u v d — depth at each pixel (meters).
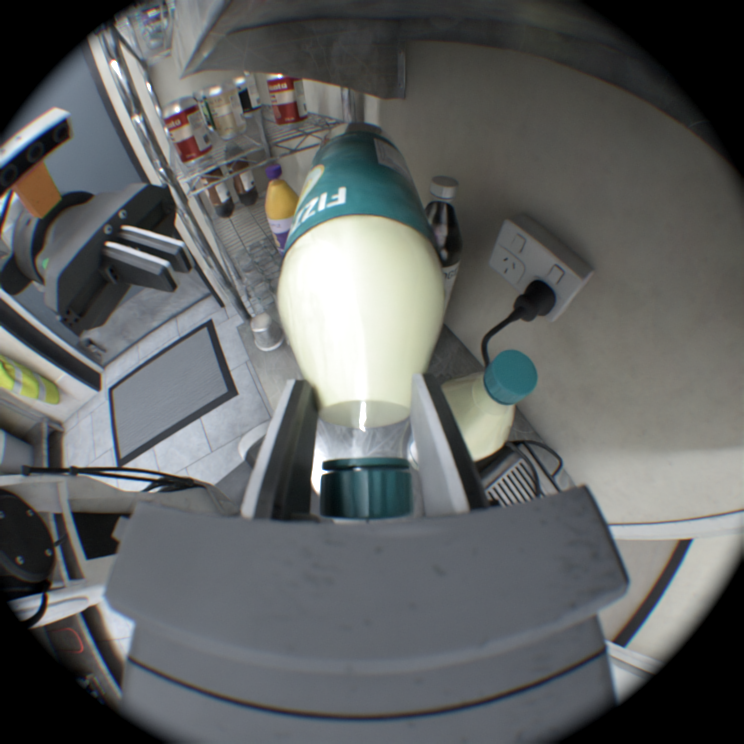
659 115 0.070
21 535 0.100
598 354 0.268
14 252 0.096
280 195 0.506
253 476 0.060
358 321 0.095
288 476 0.062
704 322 0.122
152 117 0.536
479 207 0.326
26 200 0.071
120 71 0.126
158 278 0.123
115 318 1.162
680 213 0.106
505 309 0.394
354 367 0.094
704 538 0.463
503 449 0.443
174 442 1.092
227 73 0.556
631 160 0.122
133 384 1.246
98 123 0.462
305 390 0.094
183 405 1.175
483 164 0.274
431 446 0.073
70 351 1.041
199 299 1.469
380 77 0.258
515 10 0.068
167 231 0.169
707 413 0.136
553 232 0.249
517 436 0.452
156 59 0.364
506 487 0.349
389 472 0.085
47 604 0.073
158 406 1.175
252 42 0.153
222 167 0.868
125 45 0.154
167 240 0.127
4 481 0.117
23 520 0.114
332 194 0.118
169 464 1.042
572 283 0.225
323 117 0.446
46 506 0.178
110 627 0.590
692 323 0.136
